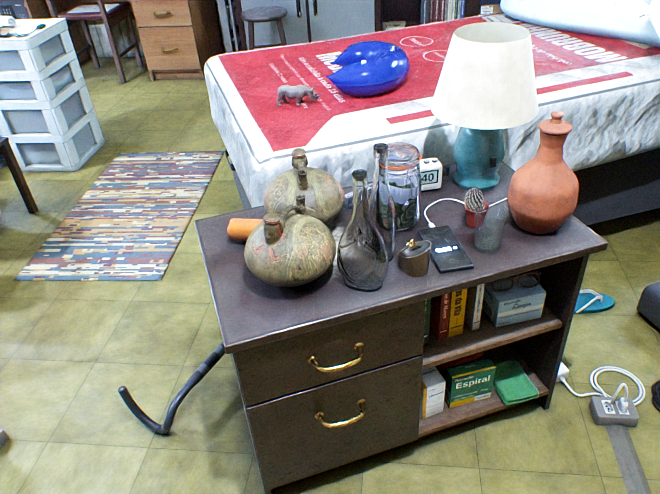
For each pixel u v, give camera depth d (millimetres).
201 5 3940
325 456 1345
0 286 2200
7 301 2123
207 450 1548
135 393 1726
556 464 1454
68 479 1502
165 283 2155
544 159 1173
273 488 1442
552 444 1502
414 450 1511
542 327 1396
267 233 1066
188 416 1644
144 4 3733
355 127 1485
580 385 1652
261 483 1459
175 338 1909
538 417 1572
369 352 1189
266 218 1056
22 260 2334
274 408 1191
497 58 1190
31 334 1968
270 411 1192
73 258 2318
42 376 1806
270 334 1052
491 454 1488
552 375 1505
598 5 1963
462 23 2247
